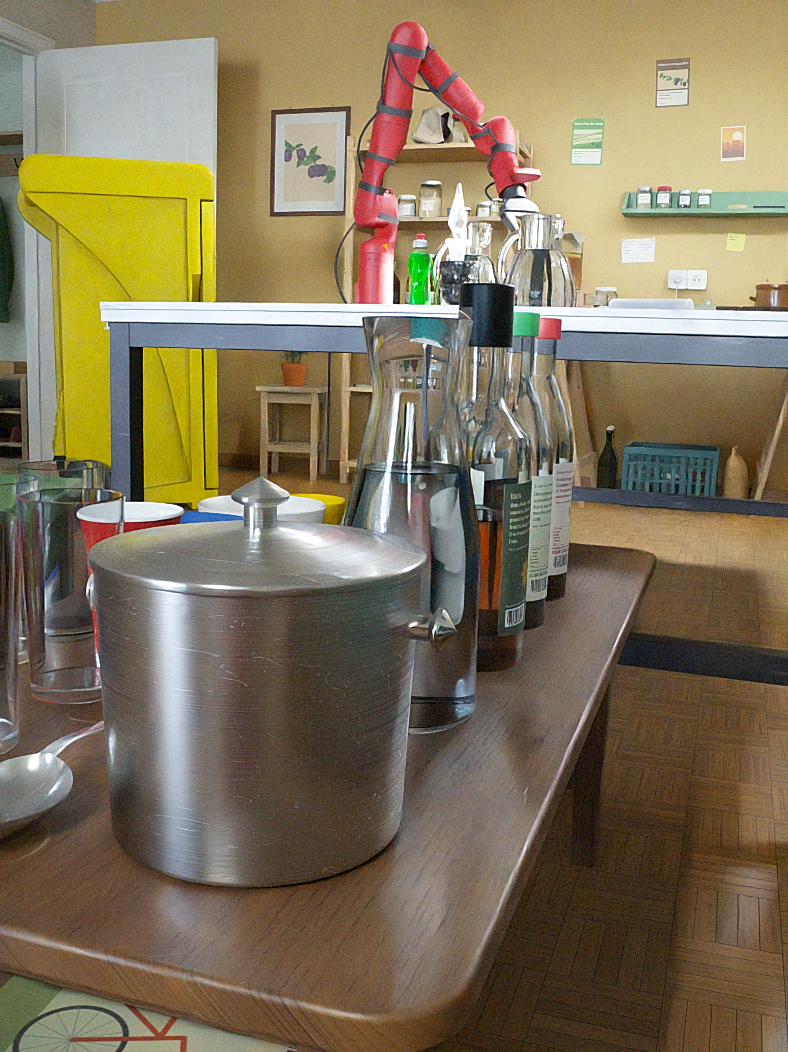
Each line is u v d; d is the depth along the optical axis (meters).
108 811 0.523
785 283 4.539
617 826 1.414
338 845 0.459
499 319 0.748
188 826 0.445
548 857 1.321
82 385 3.813
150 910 0.431
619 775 1.589
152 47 4.803
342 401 4.908
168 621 0.428
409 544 0.512
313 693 0.436
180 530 0.495
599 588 1.066
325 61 5.040
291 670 0.430
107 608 0.453
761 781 1.578
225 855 0.445
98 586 0.460
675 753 1.684
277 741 0.436
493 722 0.669
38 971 0.411
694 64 4.518
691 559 3.336
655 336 1.467
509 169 2.567
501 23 4.750
